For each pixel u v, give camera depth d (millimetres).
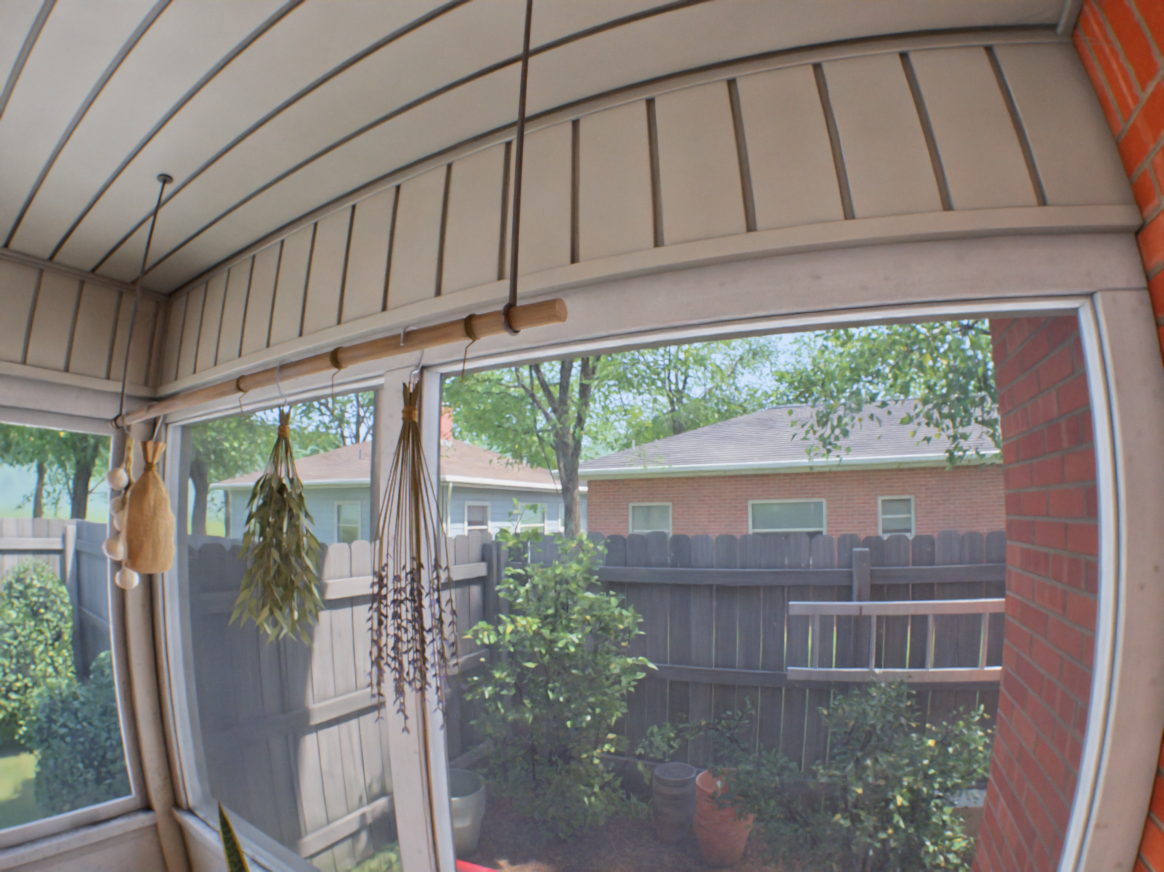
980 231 623
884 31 654
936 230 643
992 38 597
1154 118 417
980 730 1968
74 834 1104
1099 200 541
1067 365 850
